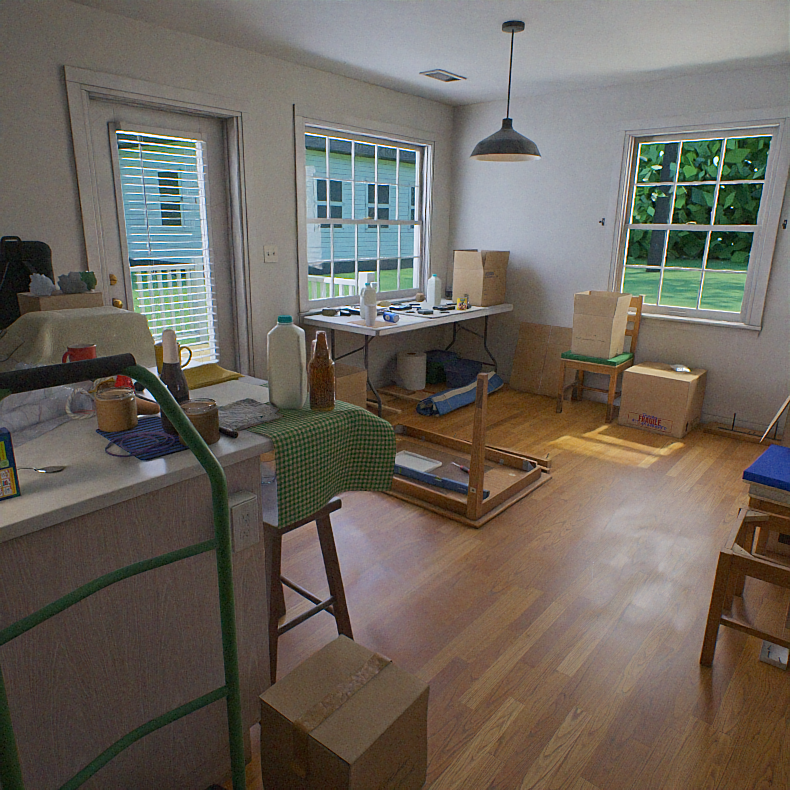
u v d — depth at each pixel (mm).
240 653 1524
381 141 4870
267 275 4139
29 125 2891
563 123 4759
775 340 4117
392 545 2731
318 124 4234
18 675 1105
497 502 3074
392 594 2372
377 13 3014
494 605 2314
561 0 2797
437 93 4846
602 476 3525
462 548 2717
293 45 3590
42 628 1123
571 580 2486
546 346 5182
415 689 1471
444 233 5610
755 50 3527
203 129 3702
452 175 5506
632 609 2305
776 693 1900
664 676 1964
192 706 1040
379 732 1344
